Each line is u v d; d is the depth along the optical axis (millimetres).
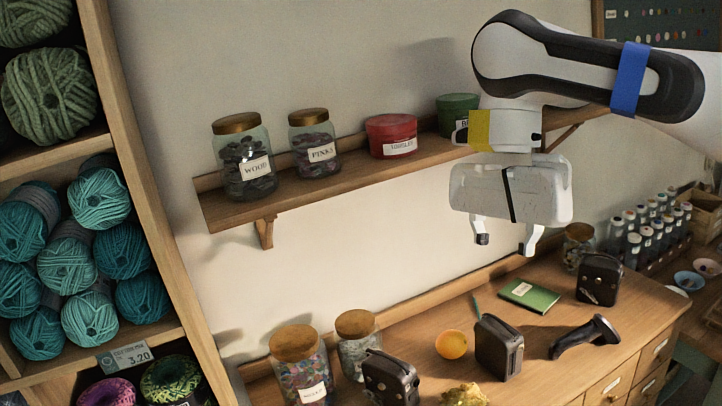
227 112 759
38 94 432
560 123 909
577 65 384
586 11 1061
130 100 658
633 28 1153
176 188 759
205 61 713
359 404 846
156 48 670
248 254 863
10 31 397
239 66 742
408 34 864
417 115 934
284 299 932
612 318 954
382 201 963
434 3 866
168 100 706
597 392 847
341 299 999
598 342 895
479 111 585
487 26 456
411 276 1069
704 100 313
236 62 738
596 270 970
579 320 971
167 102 707
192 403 667
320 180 747
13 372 499
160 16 656
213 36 705
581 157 1222
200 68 713
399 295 1072
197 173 769
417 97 920
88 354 550
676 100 320
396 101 901
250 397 889
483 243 645
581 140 1200
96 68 448
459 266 1132
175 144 735
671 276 1269
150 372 690
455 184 668
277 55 765
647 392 1019
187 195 773
